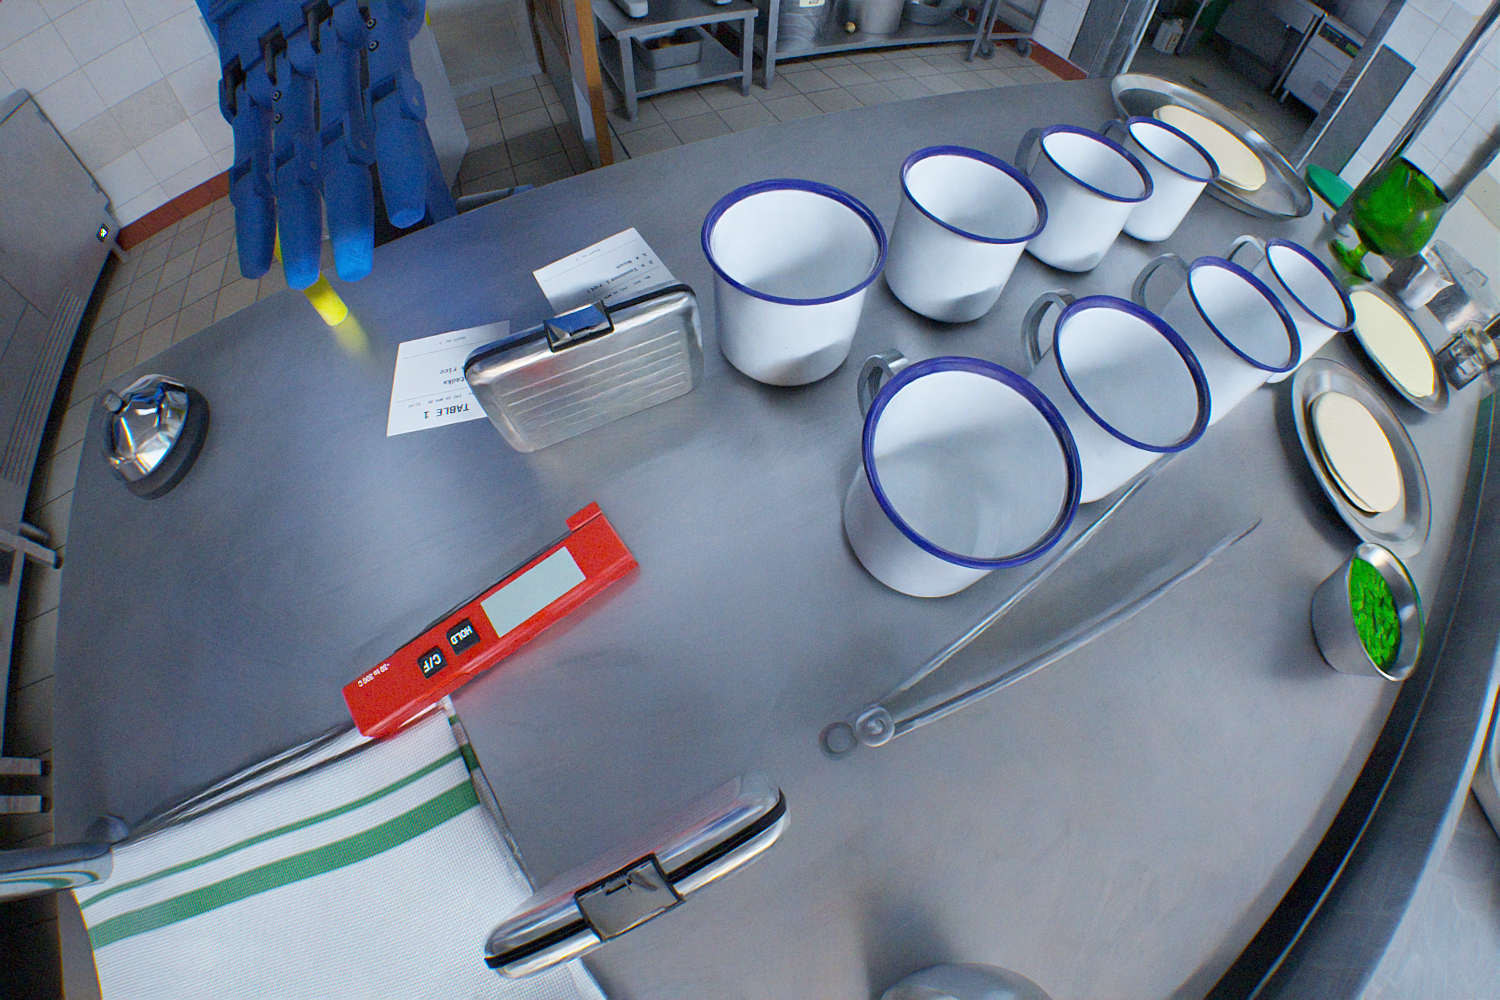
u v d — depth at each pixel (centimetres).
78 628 15.5
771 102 208.0
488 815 16.5
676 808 18.2
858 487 22.4
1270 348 27.9
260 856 12.6
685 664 21.8
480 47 234.6
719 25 241.8
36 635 61.4
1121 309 25.6
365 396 27.4
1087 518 27.0
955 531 26.2
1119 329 26.5
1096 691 21.8
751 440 28.3
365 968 11.3
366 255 11.8
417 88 12.7
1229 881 15.7
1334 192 138.6
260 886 11.8
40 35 72.2
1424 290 41.1
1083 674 22.3
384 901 13.3
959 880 17.0
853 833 18.1
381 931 12.5
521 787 17.8
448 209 62.4
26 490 71.2
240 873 11.8
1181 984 12.9
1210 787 18.7
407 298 31.7
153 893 9.5
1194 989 12.7
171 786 13.2
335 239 11.5
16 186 75.8
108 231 125.5
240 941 10.0
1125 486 28.3
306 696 17.9
